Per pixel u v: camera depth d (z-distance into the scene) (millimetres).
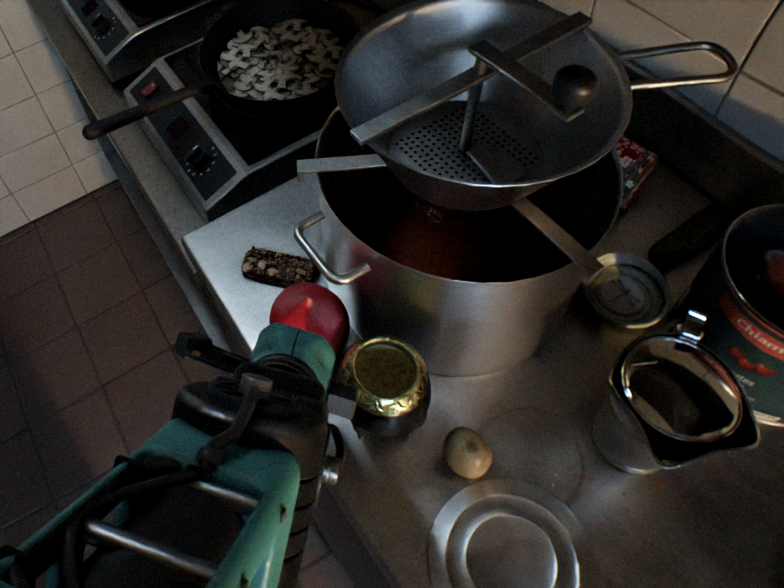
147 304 1828
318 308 646
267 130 957
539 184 484
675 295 691
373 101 614
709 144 731
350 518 621
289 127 954
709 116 721
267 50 1061
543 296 558
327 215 630
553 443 617
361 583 1047
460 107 645
